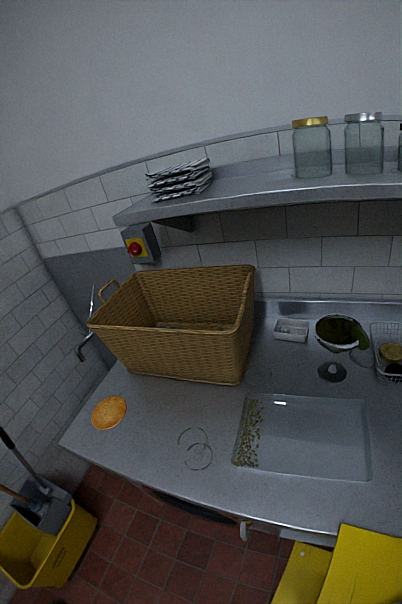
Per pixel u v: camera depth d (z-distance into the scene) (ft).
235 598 2.674
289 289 2.781
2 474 3.210
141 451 2.034
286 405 2.080
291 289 2.772
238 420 2.080
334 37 1.289
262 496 1.553
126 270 3.462
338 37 1.279
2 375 3.375
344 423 1.809
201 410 2.244
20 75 2.122
